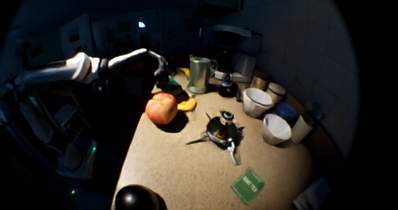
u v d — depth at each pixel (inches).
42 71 6.08
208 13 45.02
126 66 11.66
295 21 8.28
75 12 55.09
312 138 6.19
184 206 5.08
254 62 19.45
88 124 43.47
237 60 23.27
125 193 4.51
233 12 30.84
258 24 19.17
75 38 84.74
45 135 8.81
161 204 5.16
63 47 88.56
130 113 64.27
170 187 6.40
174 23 140.48
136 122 58.25
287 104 11.72
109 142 44.83
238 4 26.13
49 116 13.41
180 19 136.73
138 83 68.13
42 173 15.37
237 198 5.07
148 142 9.98
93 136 45.90
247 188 5.47
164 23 140.71
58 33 73.92
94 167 24.66
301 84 9.88
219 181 6.63
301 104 9.36
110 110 65.31
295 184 3.88
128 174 6.94
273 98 13.25
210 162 8.23
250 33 16.17
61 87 32.79
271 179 5.53
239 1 24.92
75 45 89.91
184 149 9.48
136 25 141.52
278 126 9.81
